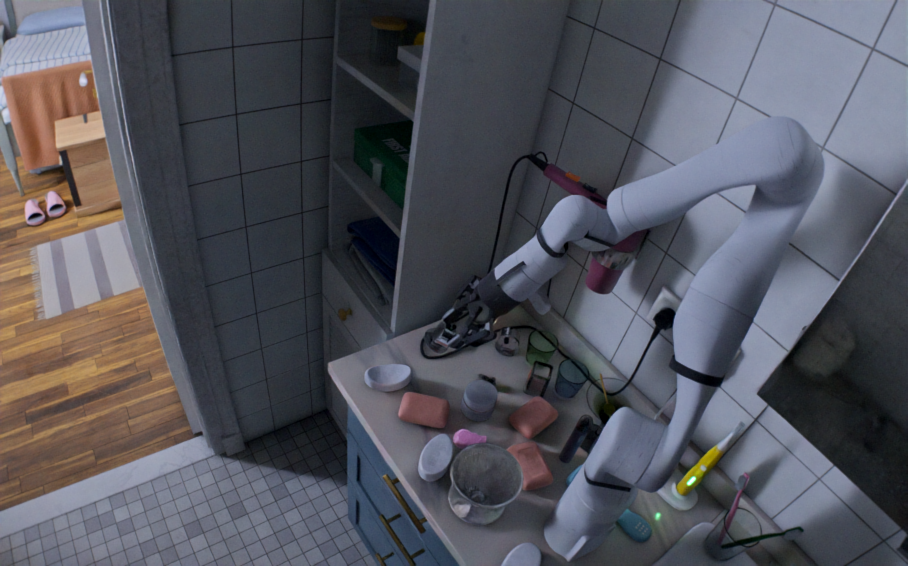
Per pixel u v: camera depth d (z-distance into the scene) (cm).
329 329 159.8
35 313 204.1
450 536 84.4
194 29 91.4
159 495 159.6
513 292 88.2
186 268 122.9
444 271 122.1
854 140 61.1
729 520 82.1
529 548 81.8
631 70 87.1
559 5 91.4
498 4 83.9
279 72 108.3
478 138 101.7
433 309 129.0
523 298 89.7
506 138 106.3
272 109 112.9
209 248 125.3
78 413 174.6
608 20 87.2
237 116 108.9
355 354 110.6
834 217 66.6
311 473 177.6
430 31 80.6
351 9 103.8
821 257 69.9
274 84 109.4
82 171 244.0
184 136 104.1
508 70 94.9
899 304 49.9
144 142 98.8
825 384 59.8
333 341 160.9
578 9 91.4
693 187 65.0
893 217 48.2
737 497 79.6
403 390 105.7
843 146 62.6
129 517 151.4
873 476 56.4
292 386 178.1
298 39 106.0
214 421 164.1
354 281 136.6
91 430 170.9
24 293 211.1
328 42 110.5
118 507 152.9
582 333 117.6
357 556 158.5
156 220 111.2
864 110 58.8
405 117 130.7
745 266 60.4
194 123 103.7
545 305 91.6
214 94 102.5
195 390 151.1
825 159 65.3
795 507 83.1
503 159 109.9
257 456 178.4
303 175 129.2
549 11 91.1
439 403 101.4
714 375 61.8
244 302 142.8
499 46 90.0
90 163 244.5
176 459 170.8
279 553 154.3
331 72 115.8
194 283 126.7
